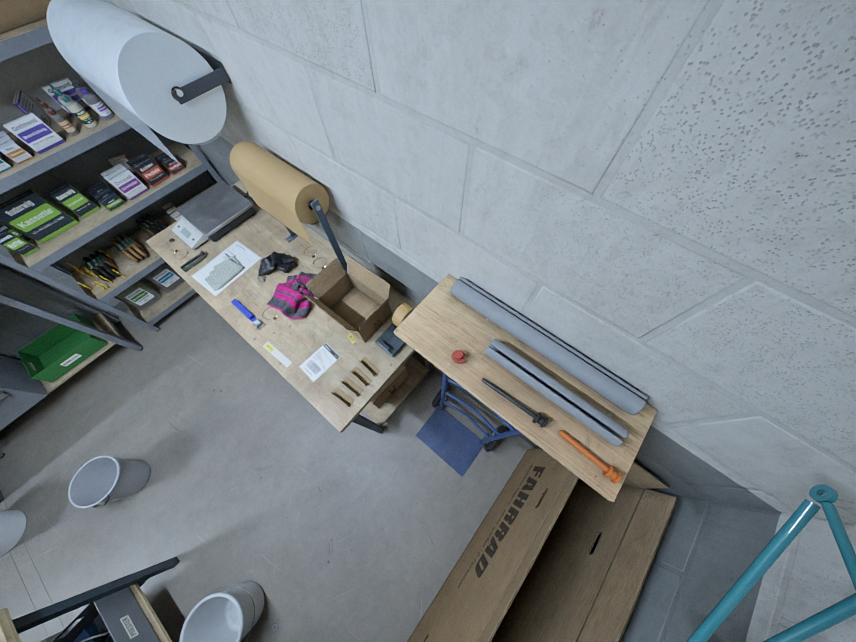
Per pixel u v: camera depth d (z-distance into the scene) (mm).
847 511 592
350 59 577
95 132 1485
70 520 1783
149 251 2069
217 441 1965
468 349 833
